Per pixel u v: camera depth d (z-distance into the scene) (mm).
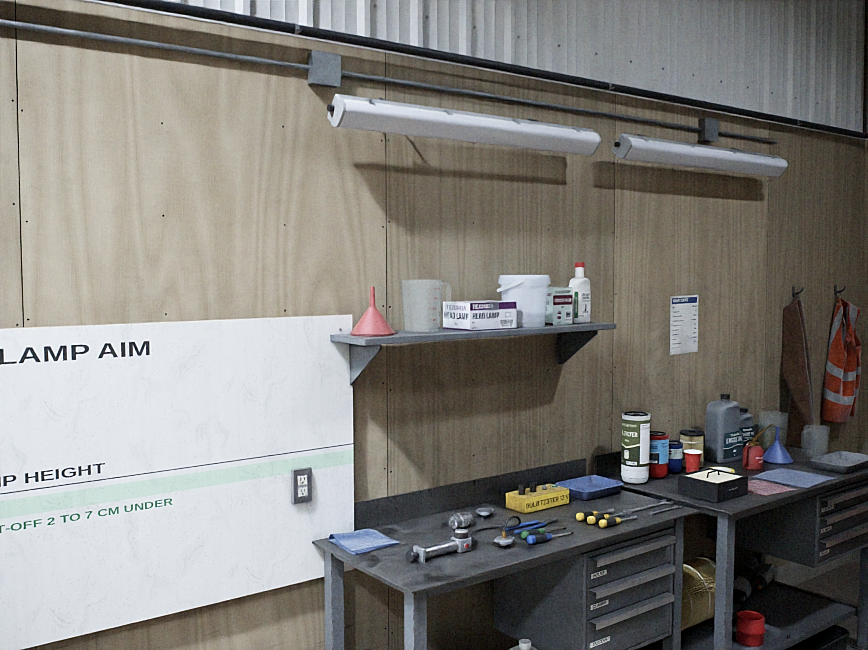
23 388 2357
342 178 2980
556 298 3363
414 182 3165
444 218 3256
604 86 3661
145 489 2578
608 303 3832
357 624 3111
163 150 2599
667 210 4049
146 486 2579
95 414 2478
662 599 3201
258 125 2782
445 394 3302
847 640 4185
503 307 3166
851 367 4955
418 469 3242
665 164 4023
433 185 3217
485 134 3159
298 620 2963
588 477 3673
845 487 3860
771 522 3894
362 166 3027
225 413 2721
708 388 4313
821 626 3910
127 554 2554
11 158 2345
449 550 2785
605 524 3060
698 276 4218
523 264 3512
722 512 3281
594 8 3715
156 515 2602
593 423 3813
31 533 2387
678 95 4087
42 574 2410
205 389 2677
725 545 3321
